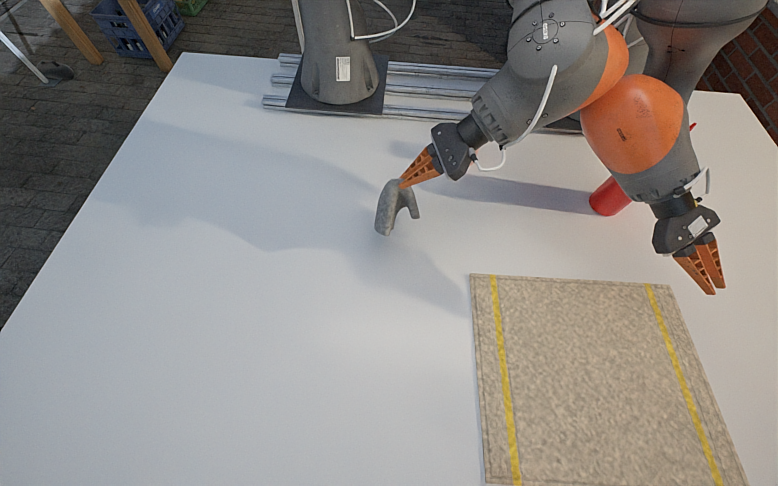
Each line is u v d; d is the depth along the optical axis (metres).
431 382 0.617
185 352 0.631
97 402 0.585
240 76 1.050
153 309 0.671
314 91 0.950
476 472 0.549
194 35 2.703
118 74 2.428
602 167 0.899
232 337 0.647
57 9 2.140
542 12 0.396
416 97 1.020
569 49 0.384
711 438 0.580
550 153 0.920
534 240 0.777
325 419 0.582
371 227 0.783
